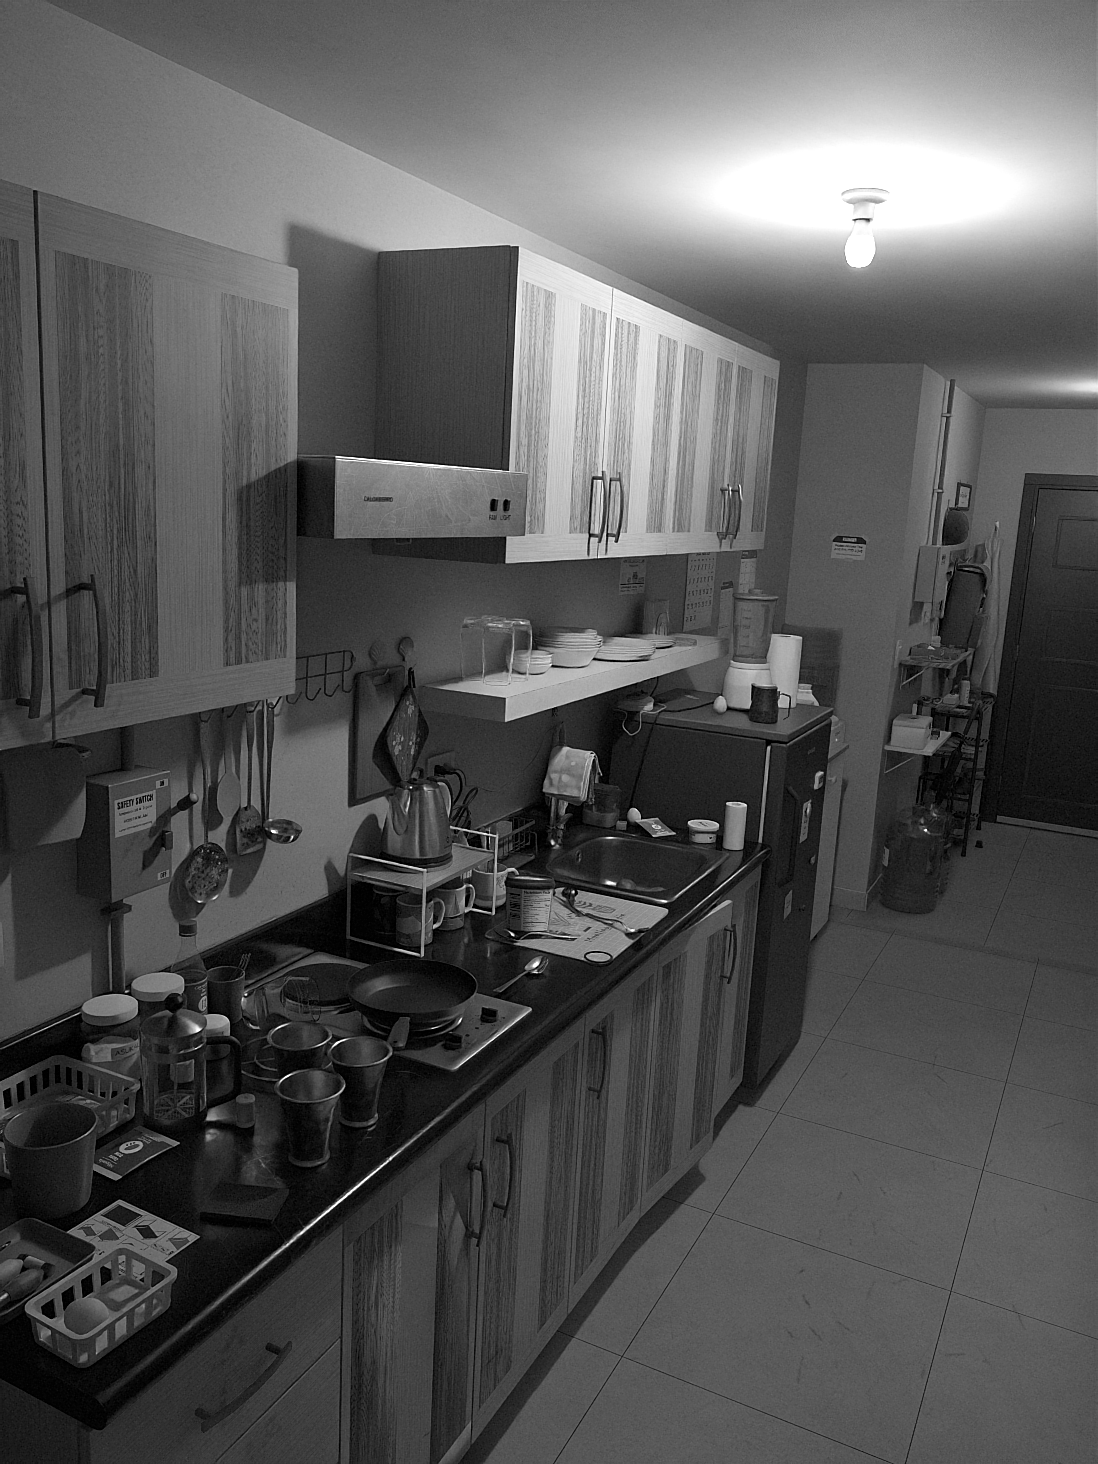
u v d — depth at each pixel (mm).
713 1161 3311
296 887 2386
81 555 1400
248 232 2017
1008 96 1780
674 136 2062
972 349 4477
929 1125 3569
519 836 3026
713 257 3057
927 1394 2477
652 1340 2593
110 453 1418
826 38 1598
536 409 2356
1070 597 6774
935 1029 4238
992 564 6844
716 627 4544
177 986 1940
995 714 7048
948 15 1504
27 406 1307
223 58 1796
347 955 2438
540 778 3332
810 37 1597
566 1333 2600
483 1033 2115
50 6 1620
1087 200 2329
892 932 5196
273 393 1661
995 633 6856
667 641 3593
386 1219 1759
